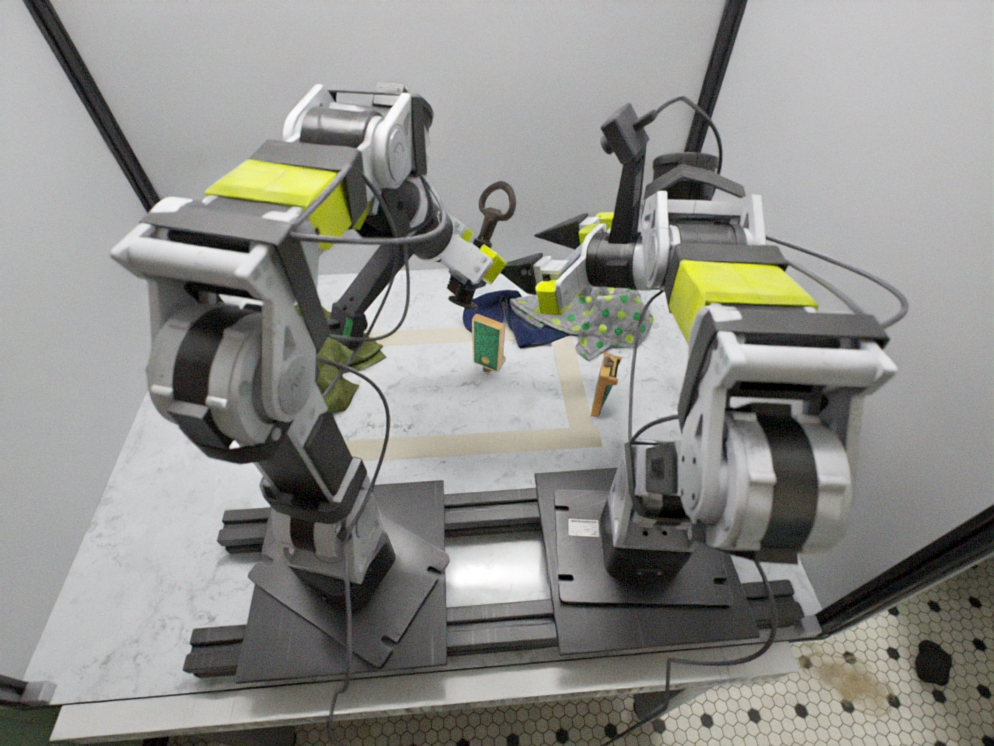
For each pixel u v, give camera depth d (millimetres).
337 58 693
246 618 587
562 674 554
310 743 1146
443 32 679
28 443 576
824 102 537
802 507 262
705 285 327
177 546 640
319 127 380
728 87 722
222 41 668
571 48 705
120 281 747
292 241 276
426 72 714
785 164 607
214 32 660
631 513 499
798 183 586
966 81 387
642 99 764
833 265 539
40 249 609
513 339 858
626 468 475
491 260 516
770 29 619
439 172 826
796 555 277
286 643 528
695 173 439
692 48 717
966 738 1148
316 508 439
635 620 541
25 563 562
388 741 1148
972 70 382
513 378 806
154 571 621
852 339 272
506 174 838
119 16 639
